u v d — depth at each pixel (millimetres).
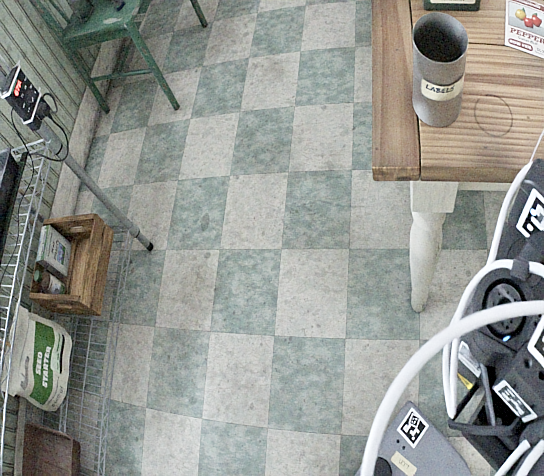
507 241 332
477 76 596
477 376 292
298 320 1330
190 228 1504
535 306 188
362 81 1553
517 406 243
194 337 1378
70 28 1377
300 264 1383
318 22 1690
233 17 1803
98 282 1268
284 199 1464
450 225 1327
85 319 1486
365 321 1291
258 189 1495
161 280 1465
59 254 1319
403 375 175
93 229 1242
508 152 550
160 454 1279
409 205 1373
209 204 1517
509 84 582
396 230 1357
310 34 1676
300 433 1227
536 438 213
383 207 1388
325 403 1240
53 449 1175
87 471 1302
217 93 1673
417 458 998
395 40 642
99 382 1396
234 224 1472
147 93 1769
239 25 1777
